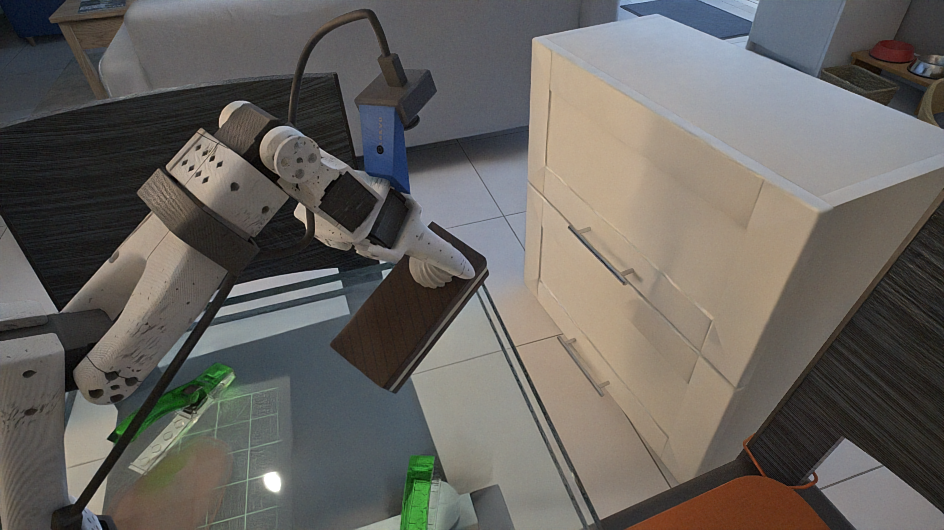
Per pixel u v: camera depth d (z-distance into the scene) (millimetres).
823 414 651
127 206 766
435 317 383
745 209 792
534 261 1579
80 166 720
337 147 801
